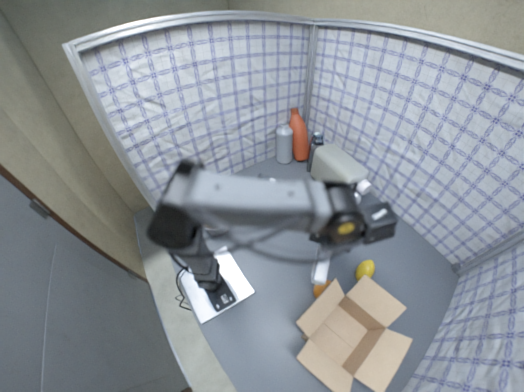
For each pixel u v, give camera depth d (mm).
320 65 698
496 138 280
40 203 450
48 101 623
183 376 768
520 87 189
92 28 611
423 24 325
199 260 310
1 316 177
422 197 576
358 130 718
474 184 378
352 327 428
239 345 412
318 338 416
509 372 119
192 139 659
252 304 498
